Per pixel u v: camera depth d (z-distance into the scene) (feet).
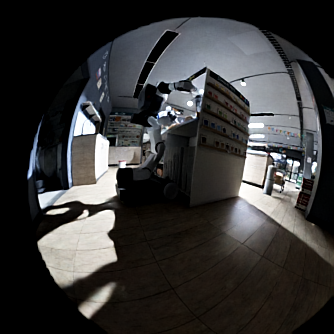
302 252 1.422
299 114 6.405
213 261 1.562
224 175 4.228
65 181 2.375
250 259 1.578
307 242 1.697
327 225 1.962
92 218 1.799
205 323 0.485
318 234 1.864
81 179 3.440
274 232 2.395
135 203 3.193
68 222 1.149
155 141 3.526
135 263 1.220
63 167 2.121
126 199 2.847
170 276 1.172
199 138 3.009
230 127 3.689
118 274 0.893
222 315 0.597
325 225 2.058
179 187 4.392
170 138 5.191
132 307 0.493
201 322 0.501
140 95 2.472
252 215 3.390
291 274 0.985
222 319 0.533
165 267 1.316
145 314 0.467
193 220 2.813
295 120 8.433
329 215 1.952
